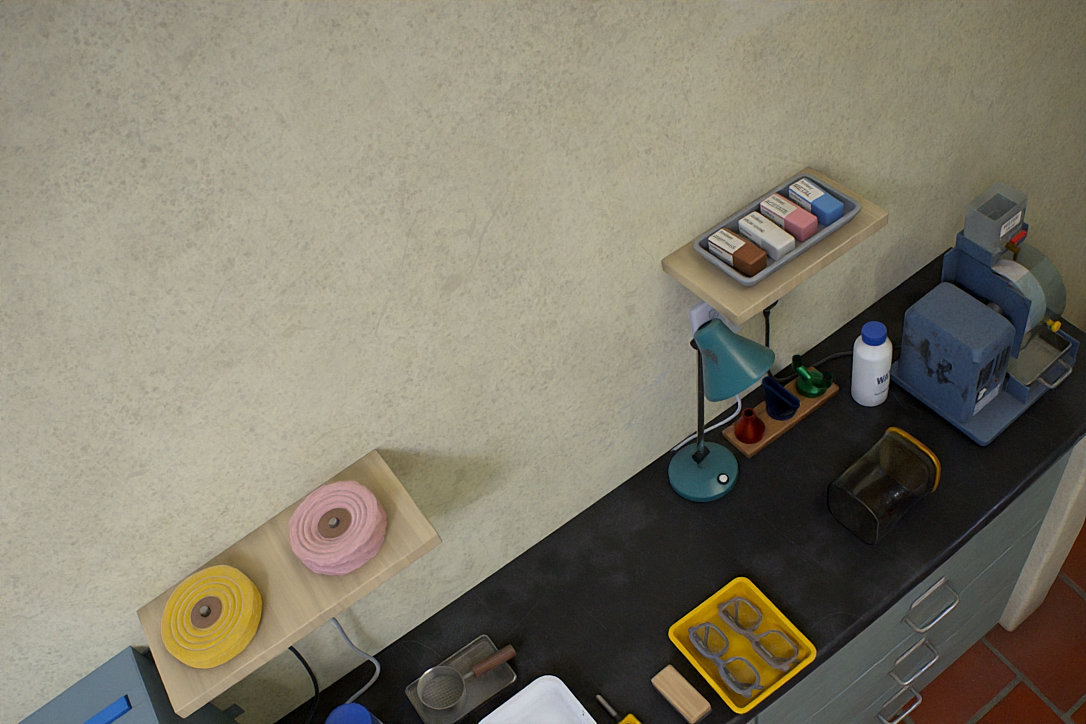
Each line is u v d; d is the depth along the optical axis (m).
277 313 0.904
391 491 1.053
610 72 0.921
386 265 0.937
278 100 0.759
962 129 1.319
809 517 1.308
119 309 0.806
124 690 1.052
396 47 0.783
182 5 0.661
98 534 0.957
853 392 1.391
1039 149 1.487
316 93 0.773
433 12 0.777
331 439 1.054
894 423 1.355
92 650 1.061
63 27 0.622
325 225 0.868
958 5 1.125
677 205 1.103
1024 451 1.260
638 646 1.270
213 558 1.071
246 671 0.978
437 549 1.295
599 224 1.056
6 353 0.769
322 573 1.012
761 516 1.332
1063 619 1.850
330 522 1.012
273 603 1.007
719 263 1.087
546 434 1.258
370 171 0.855
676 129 1.020
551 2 0.830
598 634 1.298
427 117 0.848
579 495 1.396
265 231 0.837
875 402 1.375
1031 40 1.266
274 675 1.284
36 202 0.700
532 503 1.345
